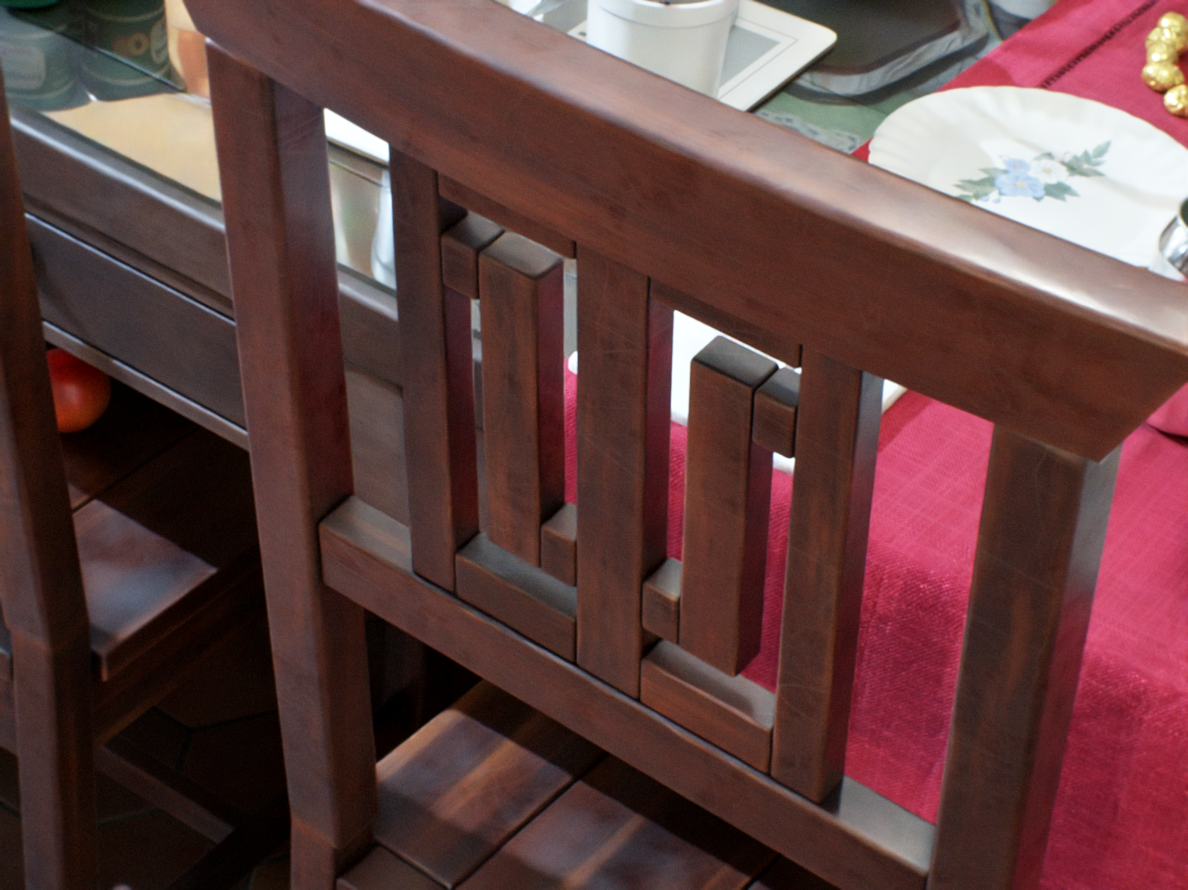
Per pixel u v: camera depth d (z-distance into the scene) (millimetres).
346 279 1386
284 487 1248
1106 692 1184
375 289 1381
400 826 1467
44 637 1511
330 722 1351
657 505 1102
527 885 1439
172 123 1498
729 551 1070
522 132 978
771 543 1266
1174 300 868
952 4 1706
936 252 888
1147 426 1327
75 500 1668
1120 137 1536
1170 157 1517
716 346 1025
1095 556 965
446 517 1188
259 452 1245
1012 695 996
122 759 1896
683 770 1173
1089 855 1234
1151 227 1471
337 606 1307
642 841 1473
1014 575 958
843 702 1097
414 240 1090
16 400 1394
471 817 1477
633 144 942
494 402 1116
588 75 962
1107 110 1551
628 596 1132
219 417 1497
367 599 1264
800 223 913
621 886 1444
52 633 1511
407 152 1034
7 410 1393
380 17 997
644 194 954
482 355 1104
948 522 1249
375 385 1402
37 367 1398
